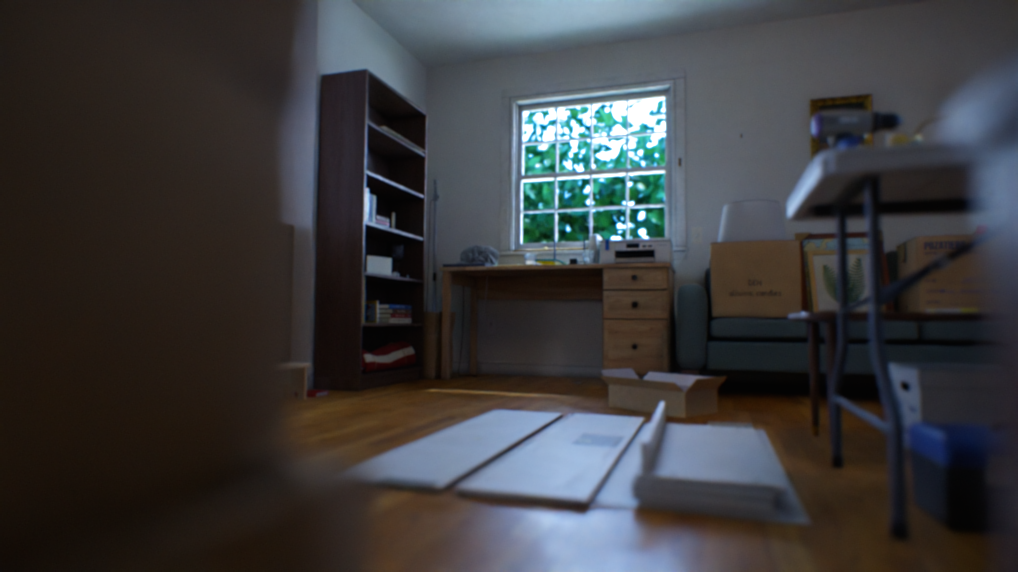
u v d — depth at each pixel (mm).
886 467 1720
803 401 3181
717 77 4304
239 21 270
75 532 195
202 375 249
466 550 1067
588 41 4531
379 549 1068
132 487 216
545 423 2316
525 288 4585
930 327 3025
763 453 1569
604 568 994
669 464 1437
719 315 3414
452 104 4934
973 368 1861
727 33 4300
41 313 185
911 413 1913
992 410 1764
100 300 204
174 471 235
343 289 3510
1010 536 287
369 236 4054
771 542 1120
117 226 211
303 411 2672
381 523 1205
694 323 3364
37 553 183
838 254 1630
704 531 1176
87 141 200
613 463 1669
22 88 180
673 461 1468
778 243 3339
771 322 3252
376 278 3802
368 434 2146
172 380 234
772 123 4174
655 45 4453
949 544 1118
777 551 1076
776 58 4190
